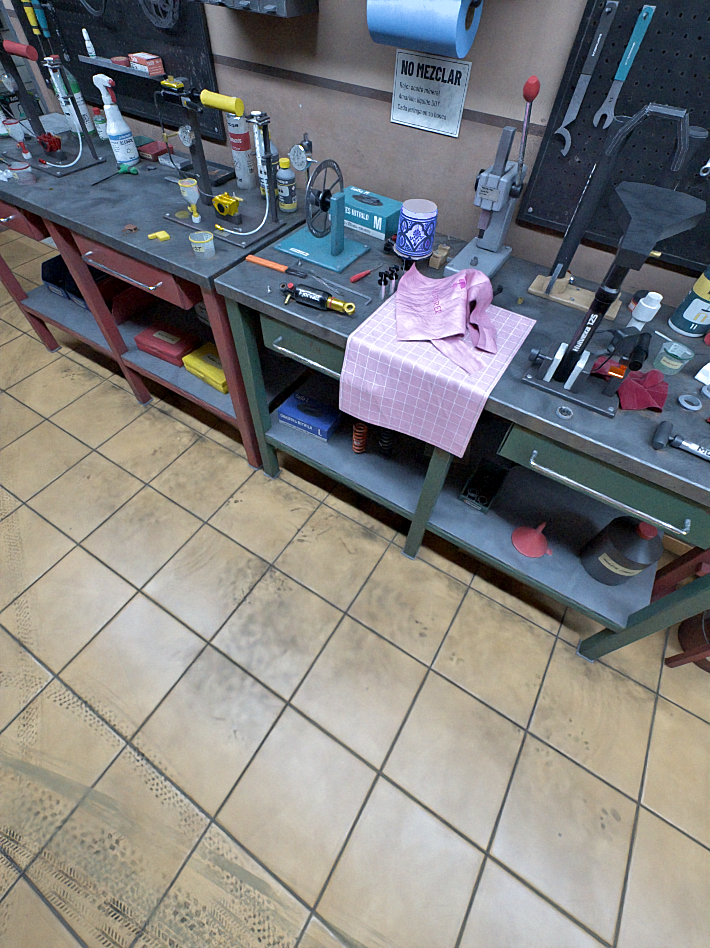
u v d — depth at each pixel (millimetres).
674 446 820
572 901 1090
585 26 869
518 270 1205
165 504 1739
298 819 1165
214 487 1798
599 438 832
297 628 1467
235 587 1544
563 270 1080
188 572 1571
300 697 1341
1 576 1534
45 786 1185
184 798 1182
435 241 1288
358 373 1023
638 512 849
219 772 1220
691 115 875
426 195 1281
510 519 1412
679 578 1436
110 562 1583
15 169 1367
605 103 923
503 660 1431
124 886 1074
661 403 881
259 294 1082
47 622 1446
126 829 1138
